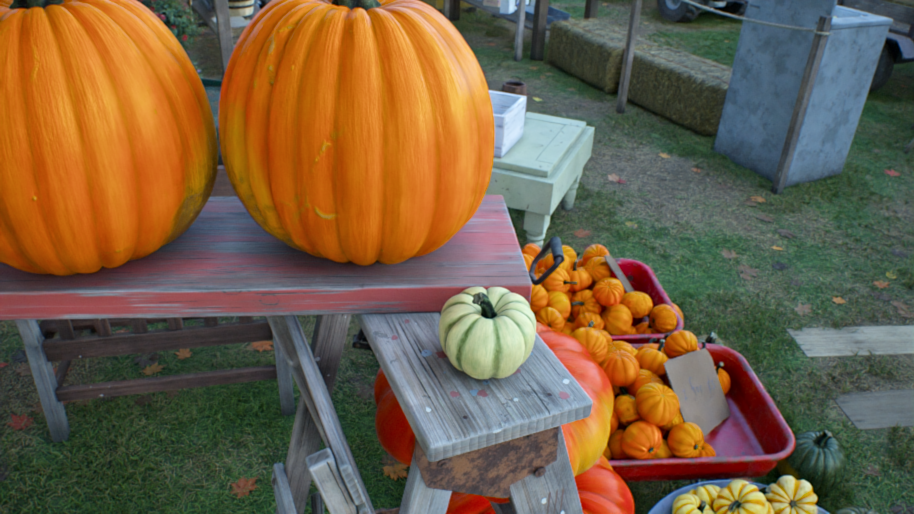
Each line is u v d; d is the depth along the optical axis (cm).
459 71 70.0
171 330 197.8
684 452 160.5
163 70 70.9
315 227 72.5
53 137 63.4
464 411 67.3
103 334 193.5
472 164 72.1
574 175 309.3
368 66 65.9
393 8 70.5
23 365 230.5
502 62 569.6
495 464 74.1
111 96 66.0
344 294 78.5
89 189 66.9
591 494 109.7
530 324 69.7
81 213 67.2
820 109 361.6
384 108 66.8
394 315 80.3
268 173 72.1
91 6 67.6
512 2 618.0
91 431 205.5
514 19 598.7
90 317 77.1
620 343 180.9
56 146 63.7
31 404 214.9
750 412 184.7
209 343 202.0
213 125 79.8
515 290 80.2
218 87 389.0
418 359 73.7
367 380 232.0
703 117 435.3
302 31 67.4
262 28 70.2
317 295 78.2
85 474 192.7
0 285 75.7
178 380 204.2
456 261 83.7
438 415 66.7
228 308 78.1
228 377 207.5
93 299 76.0
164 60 71.1
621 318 199.3
